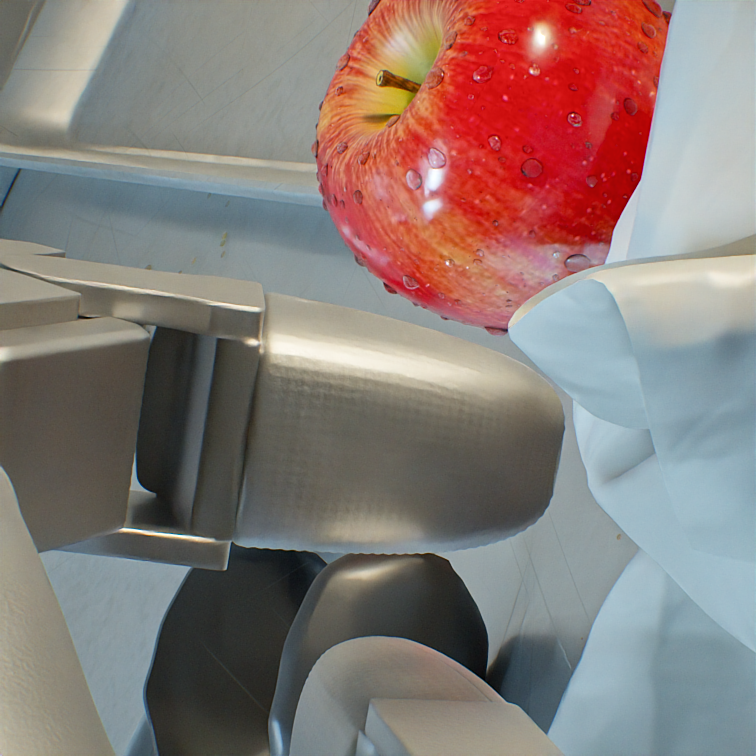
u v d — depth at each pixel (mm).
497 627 456
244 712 489
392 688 202
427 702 195
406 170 430
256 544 215
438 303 451
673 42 360
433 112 426
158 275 217
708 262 301
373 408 211
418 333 219
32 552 145
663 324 295
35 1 822
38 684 132
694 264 301
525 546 461
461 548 221
